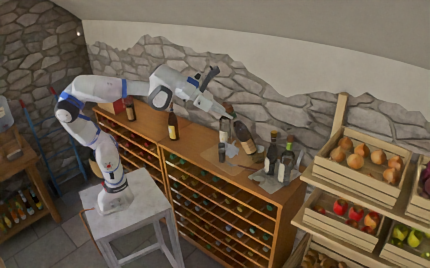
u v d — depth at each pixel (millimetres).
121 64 2382
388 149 1107
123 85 1093
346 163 1132
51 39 2370
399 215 874
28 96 2369
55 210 2387
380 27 870
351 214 1183
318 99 1331
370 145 1163
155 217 1423
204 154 1687
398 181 1010
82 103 1053
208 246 2073
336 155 1116
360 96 1181
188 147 1761
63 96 1030
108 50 2433
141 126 2015
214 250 2083
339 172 1002
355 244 1090
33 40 2224
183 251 2215
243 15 1269
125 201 1436
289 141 1292
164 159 1885
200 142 1807
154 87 1054
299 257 1705
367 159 1149
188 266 2090
